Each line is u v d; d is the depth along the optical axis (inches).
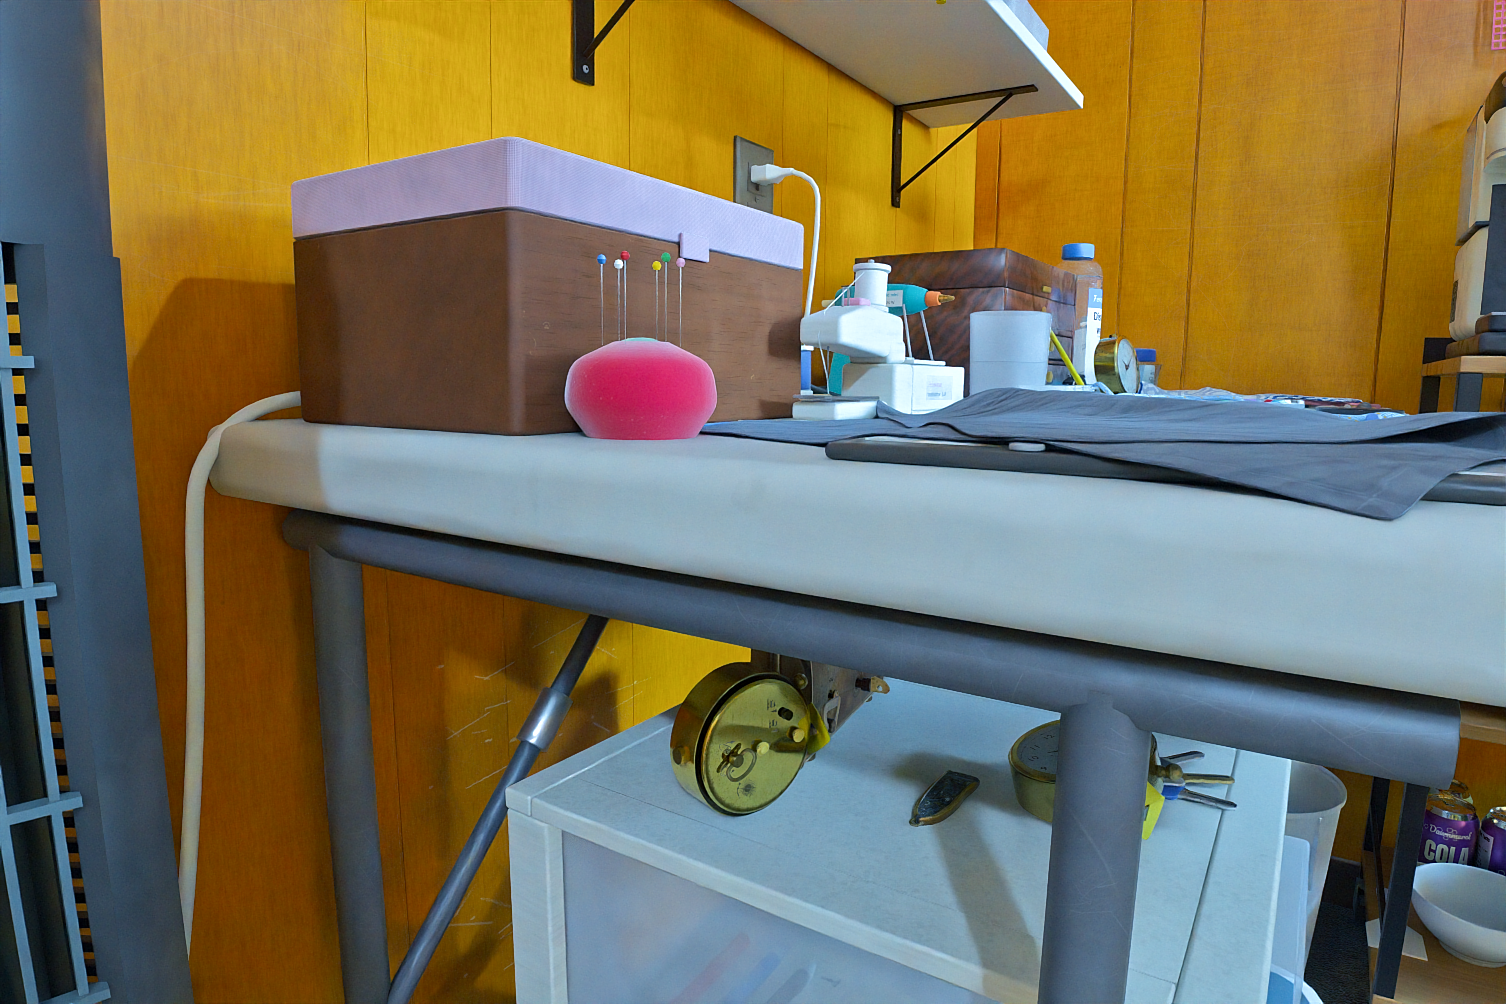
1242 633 7.97
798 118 38.19
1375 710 7.93
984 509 9.23
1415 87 43.74
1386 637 7.33
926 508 9.57
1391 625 7.30
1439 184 43.71
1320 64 45.91
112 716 9.50
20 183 8.31
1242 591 7.92
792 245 21.77
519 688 27.43
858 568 10.06
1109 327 53.51
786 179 37.81
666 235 17.56
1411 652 7.24
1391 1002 35.17
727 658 37.23
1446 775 7.61
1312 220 47.03
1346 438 10.58
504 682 26.91
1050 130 54.02
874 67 40.17
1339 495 7.85
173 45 17.56
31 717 10.42
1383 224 45.27
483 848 20.76
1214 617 8.07
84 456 9.07
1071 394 17.88
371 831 18.33
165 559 18.43
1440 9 42.73
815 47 37.80
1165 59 50.02
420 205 15.35
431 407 15.79
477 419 15.17
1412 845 34.31
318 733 21.79
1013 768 17.61
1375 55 44.51
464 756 25.80
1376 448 9.85
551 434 15.39
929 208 51.02
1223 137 48.90
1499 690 6.98
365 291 16.45
